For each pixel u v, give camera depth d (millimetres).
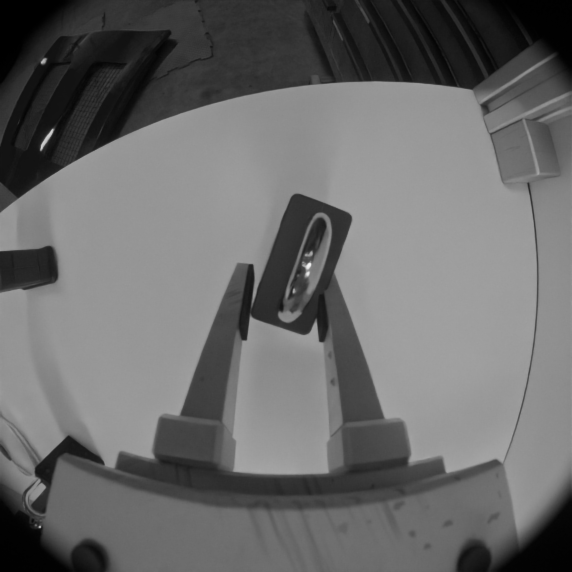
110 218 135
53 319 145
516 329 150
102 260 139
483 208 136
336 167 133
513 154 113
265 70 876
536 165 97
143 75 842
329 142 131
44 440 166
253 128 129
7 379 155
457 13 164
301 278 67
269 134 130
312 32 838
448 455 167
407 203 136
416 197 136
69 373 152
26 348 149
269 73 879
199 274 141
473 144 129
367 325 147
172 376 151
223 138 130
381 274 142
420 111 127
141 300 143
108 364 150
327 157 132
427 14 221
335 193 135
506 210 136
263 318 93
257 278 142
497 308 147
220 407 57
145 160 131
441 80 262
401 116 128
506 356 153
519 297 146
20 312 144
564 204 103
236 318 80
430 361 151
